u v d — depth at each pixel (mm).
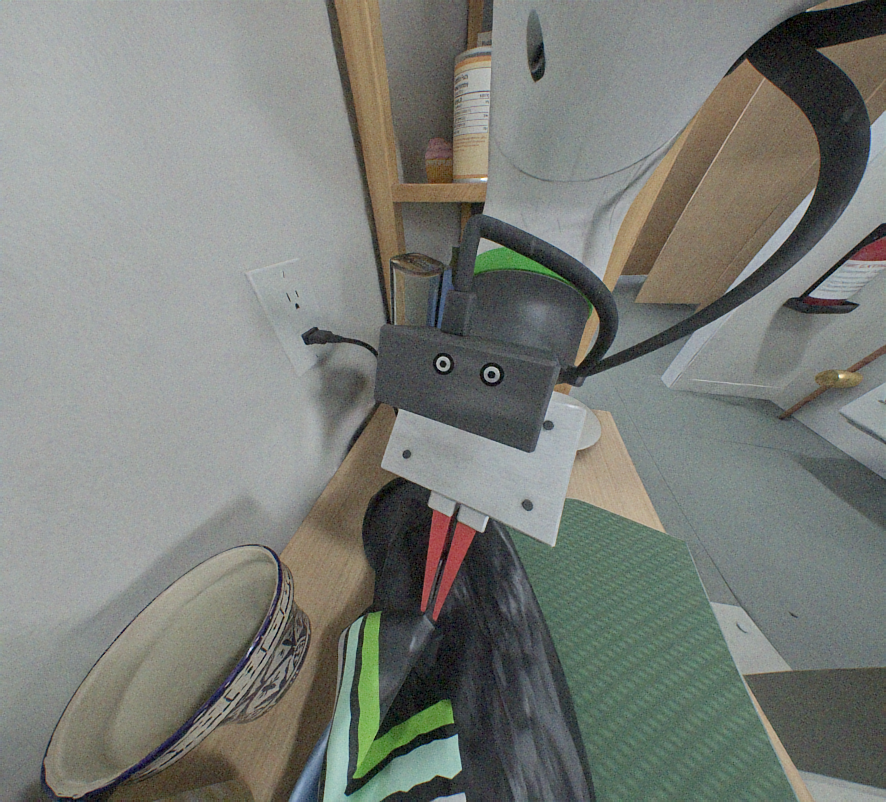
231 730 220
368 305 435
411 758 154
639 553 268
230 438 238
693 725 199
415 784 147
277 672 205
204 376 211
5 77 142
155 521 201
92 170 159
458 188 346
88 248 158
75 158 155
